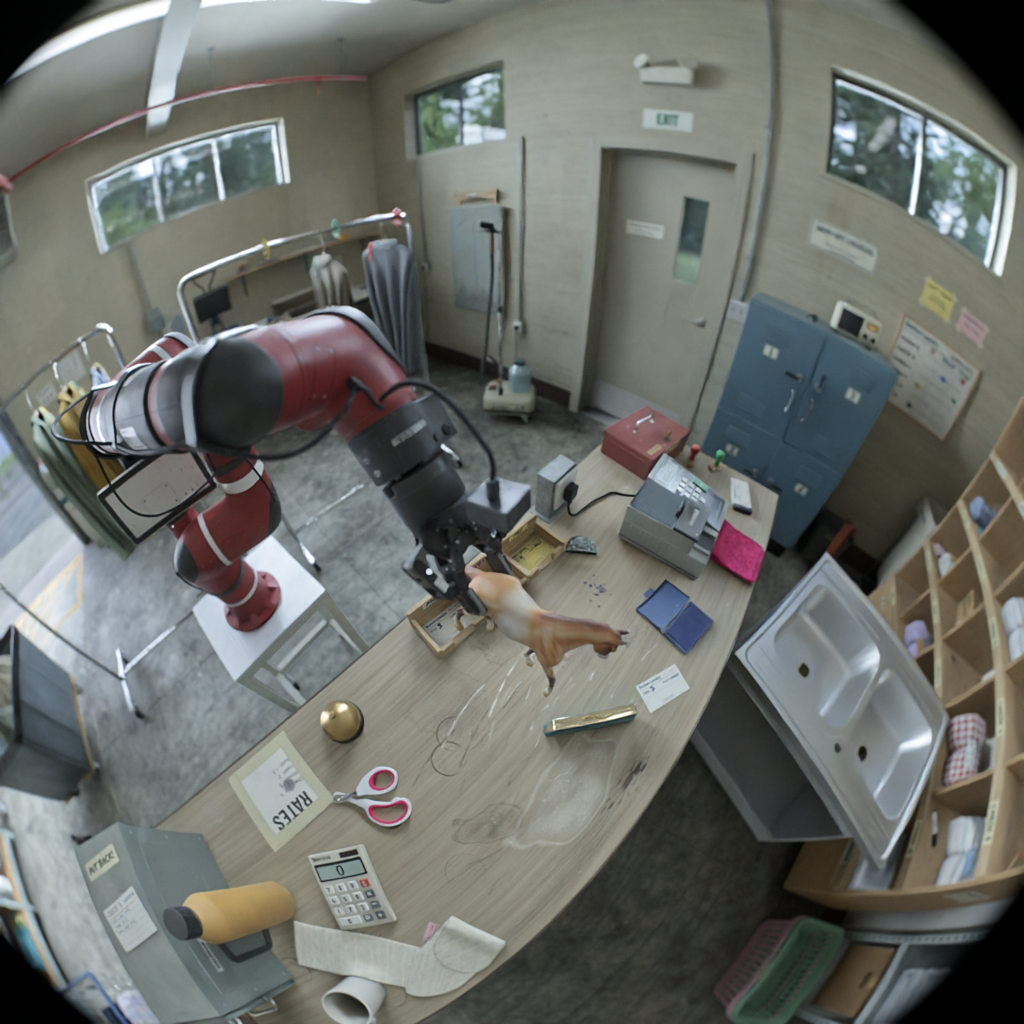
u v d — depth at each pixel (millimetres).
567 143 1536
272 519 720
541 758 535
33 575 1668
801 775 931
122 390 215
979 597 586
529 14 844
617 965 586
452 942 297
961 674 516
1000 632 328
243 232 2097
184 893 203
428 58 1395
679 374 2257
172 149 1145
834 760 474
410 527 351
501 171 1942
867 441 1368
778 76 503
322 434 251
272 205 2130
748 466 1703
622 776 500
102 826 636
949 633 614
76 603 1568
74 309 1229
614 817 451
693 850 901
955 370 725
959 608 679
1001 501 540
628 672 635
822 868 518
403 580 1862
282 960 218
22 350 939
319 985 197
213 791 432
